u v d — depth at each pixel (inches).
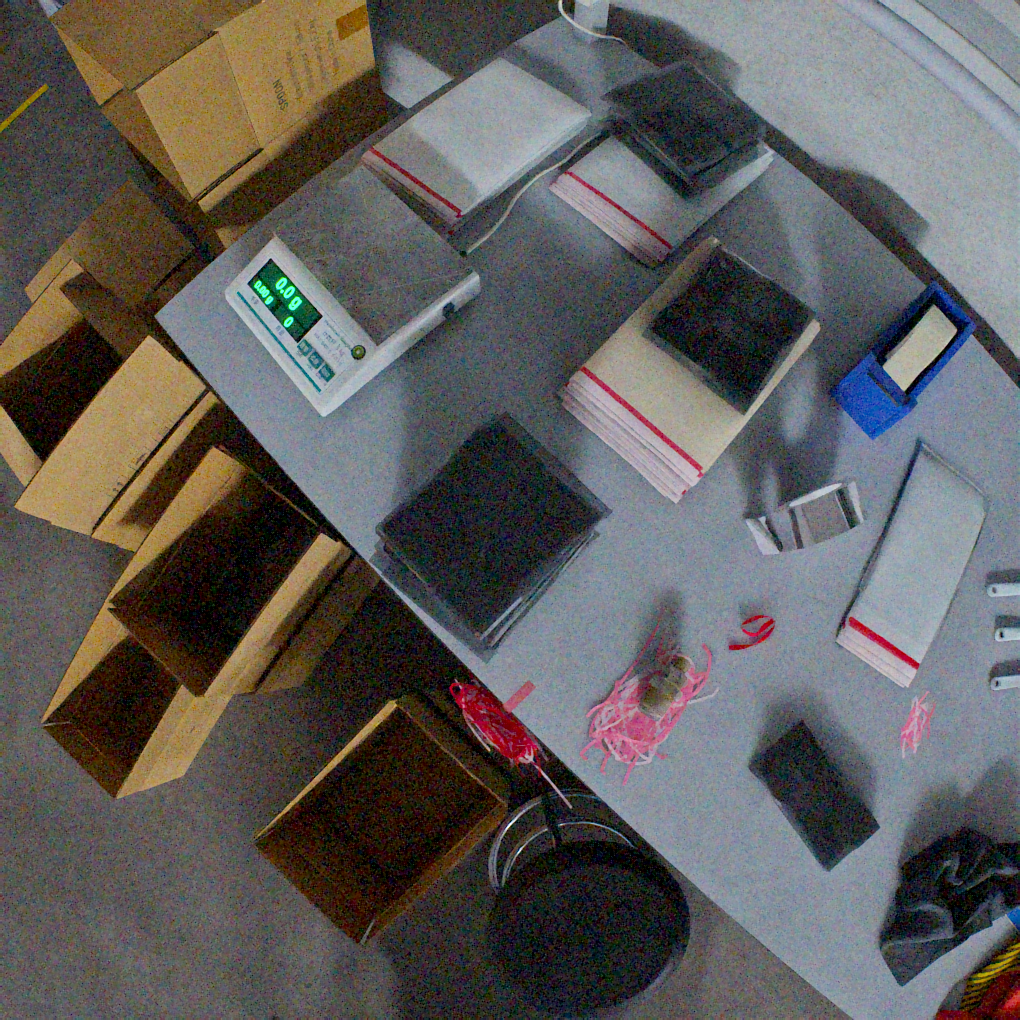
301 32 33.65
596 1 34.46
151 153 39.63
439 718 47.52
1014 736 31.47
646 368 33.22
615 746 31.91
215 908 57.15
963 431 34.67
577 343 35.50
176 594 49.20
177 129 32.95
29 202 72.14
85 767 47.41
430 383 35.14
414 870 46.88
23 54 79.13
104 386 34.06
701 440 32.57
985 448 34.49
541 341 35.52
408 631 62.17
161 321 36.05
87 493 38.95
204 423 45.52
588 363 33.26
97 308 37.23
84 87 76.05
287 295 33.65
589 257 36.43
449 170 36.26
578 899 40.28
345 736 60.47
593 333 35.60
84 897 56.83
